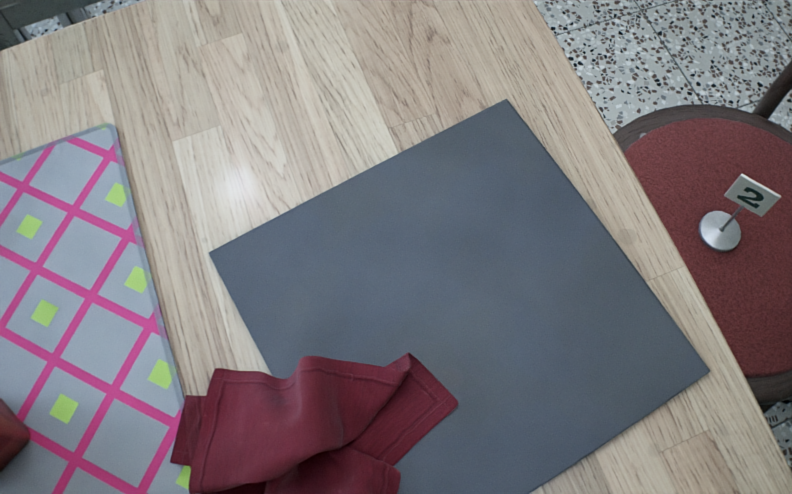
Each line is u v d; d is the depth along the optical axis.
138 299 0.530
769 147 0.897
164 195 0.568
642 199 0.564
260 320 0.523
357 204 0.559
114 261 0.542
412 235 0.549
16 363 0.511
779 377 0.789
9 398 0.500
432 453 0.485
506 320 0.522
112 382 0.506
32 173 0.573
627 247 0.548
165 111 0.599
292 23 0.634
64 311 0.527
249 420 0.474
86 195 0.565
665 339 0.515
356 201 0.560
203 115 0.597
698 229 0.848
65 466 0.482
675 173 0.879
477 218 0.554
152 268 0.543
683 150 0.893
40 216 0.558
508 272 0.536
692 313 0.527
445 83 0.608
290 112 0.597
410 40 0.626
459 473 0.480
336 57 0.619
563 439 0.488
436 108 0.598
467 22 0.633
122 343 0.517
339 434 0.470
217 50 0.623
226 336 0.522
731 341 0.796
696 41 1.542
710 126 0.910
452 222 0.553
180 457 0.483
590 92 1.487
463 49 0.622
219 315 0.529
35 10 0.707
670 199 0.864
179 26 0.635
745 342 0.795
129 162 0.580
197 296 0.535
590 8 1.576
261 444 0.459
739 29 1.558
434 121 0.593
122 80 0.612
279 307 0.527
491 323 0.521
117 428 0.493
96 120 0.596
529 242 0.546
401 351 0.514
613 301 0.527
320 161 0.579
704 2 1.588
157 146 0.586
